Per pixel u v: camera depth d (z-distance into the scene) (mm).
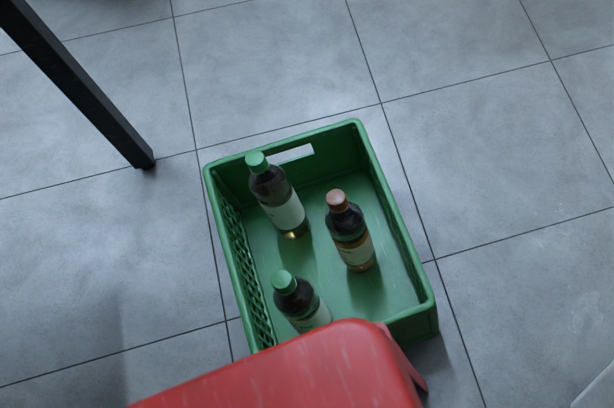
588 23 1266
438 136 1138
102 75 1192
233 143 1126
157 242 1036
